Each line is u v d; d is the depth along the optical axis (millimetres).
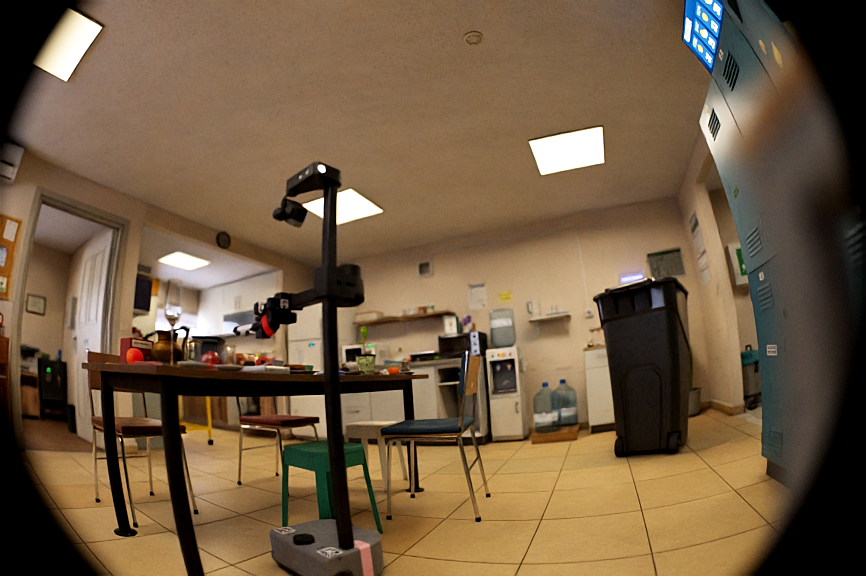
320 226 4232
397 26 1741
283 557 1037
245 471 2581
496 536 1371
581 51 1907
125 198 2905
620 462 2190
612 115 2505
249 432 4801
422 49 1921
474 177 3417
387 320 4754
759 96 116
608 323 2579
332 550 985
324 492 1352
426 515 1726
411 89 2253
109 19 1186
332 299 1211
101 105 1767
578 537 1211
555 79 2170
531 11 1643
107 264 2772
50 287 3632
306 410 4402
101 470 1788
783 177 114
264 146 2665
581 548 1106
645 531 1095
